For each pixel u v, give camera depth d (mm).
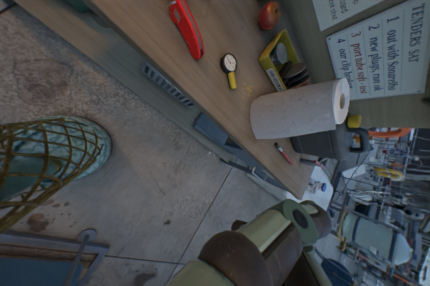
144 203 1115
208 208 1481
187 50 337
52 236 839
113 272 1044
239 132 462
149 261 1188
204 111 397
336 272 2836
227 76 411
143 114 1044
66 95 811
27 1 608
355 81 604
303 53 628
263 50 484
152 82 915
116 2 255
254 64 467
